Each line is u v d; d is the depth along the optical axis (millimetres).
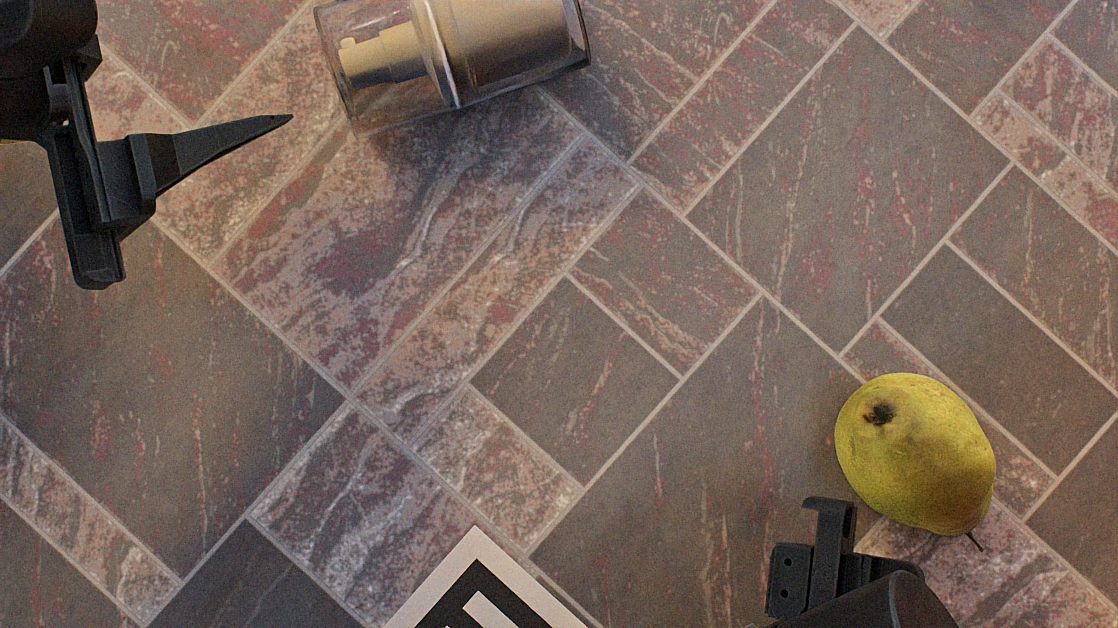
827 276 628
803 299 628
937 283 628
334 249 628
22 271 628
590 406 626
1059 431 626
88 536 624
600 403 626
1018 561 624
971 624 623
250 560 624
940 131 631
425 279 628
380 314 627
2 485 625
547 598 623
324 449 625
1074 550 624
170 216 629
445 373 627
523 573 623
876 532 624
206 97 631
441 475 625
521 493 625
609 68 632
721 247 629
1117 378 627
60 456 625
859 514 625
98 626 622
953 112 631
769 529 624
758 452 625
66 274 628
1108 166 630
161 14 632
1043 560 624
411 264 628
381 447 625
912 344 627
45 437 625
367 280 628
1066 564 624
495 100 631
